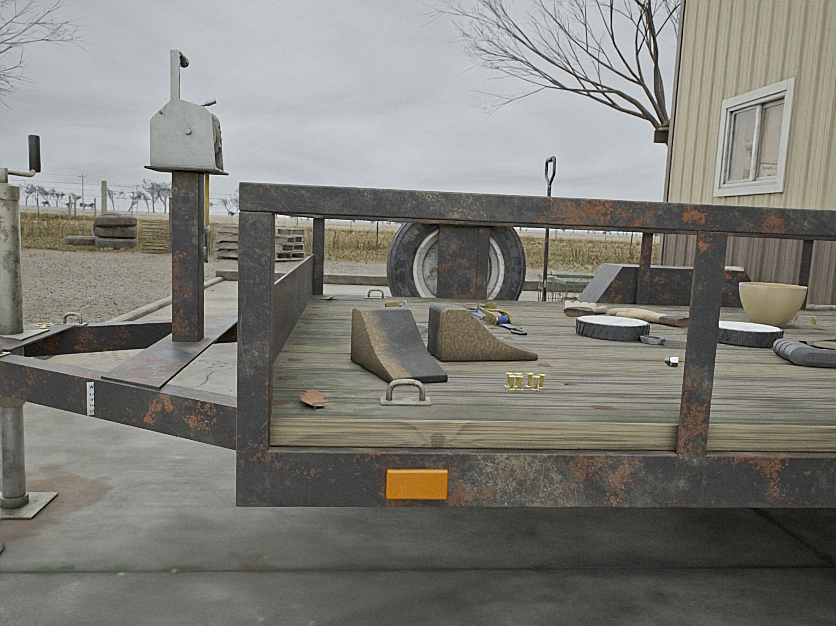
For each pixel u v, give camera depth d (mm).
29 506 1564
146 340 1813
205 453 1985
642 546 1513
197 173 1489
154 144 1453
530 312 2060
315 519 1578
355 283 7533
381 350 1122
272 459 842
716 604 1287
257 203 800
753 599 1310
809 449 924
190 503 1636
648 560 1448
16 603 1191
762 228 862
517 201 828
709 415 889
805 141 5347
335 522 1566
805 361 1361
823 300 5088
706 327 872
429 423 869
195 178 1490
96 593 1233
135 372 1219
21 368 1266
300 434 855
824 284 5082
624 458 885
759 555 1493
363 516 1605
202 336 1577
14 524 1488
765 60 5875
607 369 1251
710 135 6785
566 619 1215
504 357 1283
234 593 1253
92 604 1198
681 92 7421
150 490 1702
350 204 810
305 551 1423
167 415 1110
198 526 1516
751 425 913
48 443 2012
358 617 1193
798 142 5432
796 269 5406
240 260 807
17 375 1273
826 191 5092
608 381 1147
